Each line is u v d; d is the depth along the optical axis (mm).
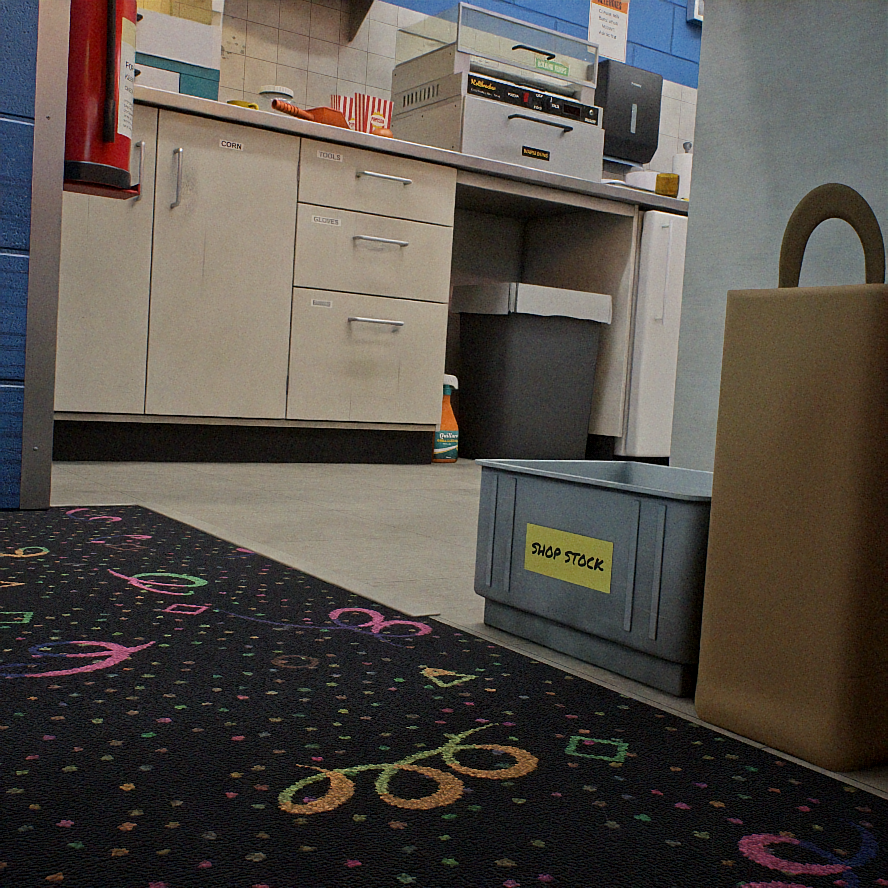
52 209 1673
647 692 888
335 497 2150
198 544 1482
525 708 823
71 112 1835
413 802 626
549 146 3313
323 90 3460
